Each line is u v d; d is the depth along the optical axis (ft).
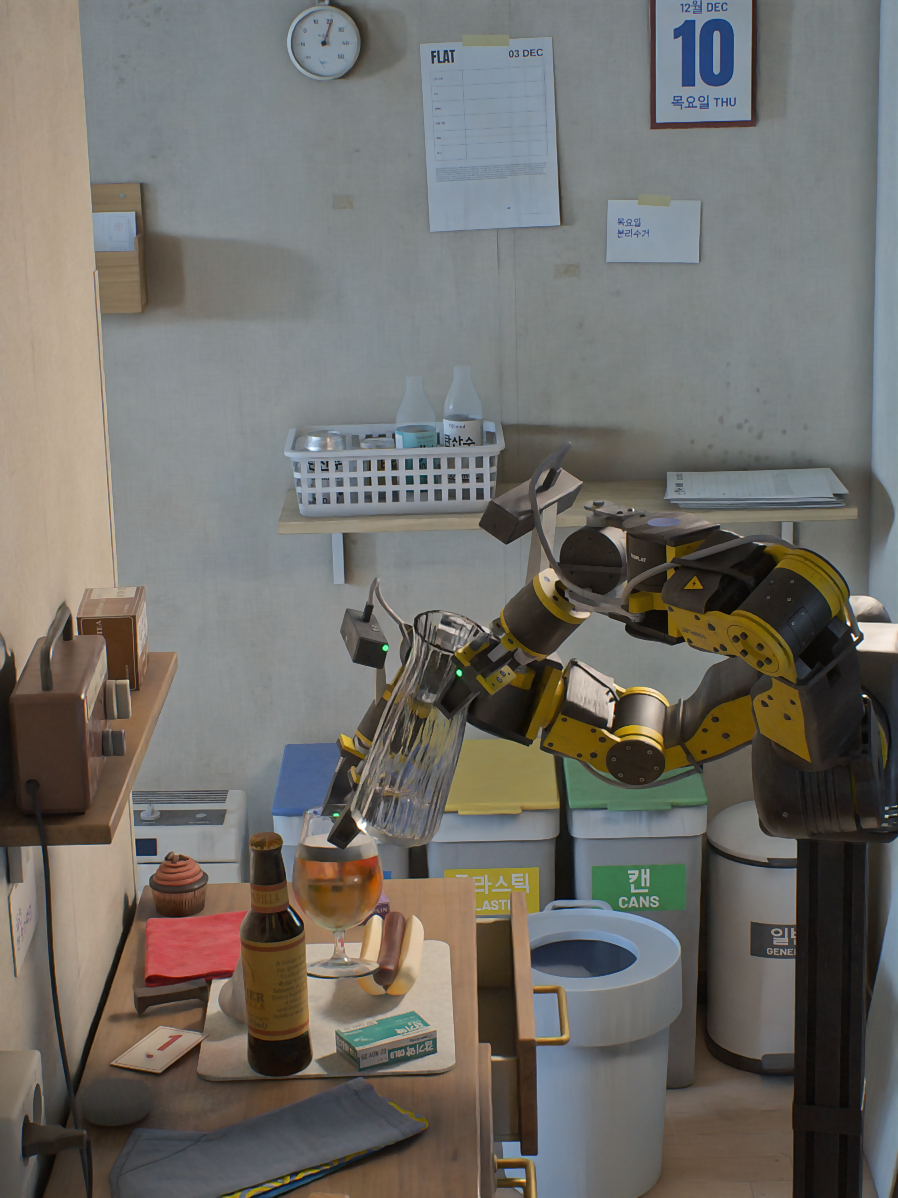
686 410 13.101
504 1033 8.653
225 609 13.407
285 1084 7.451
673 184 12.778
